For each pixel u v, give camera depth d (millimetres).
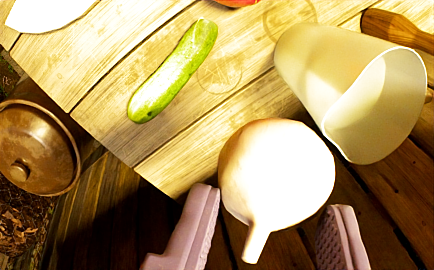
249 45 329
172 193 459
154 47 303
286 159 89
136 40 292
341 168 385
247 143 98
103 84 314
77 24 256
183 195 467
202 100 364
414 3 318
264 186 90
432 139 296
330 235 87
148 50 304
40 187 481
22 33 242
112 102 333
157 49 306
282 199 89
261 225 88
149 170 417
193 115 375
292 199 89
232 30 312
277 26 319
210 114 380
